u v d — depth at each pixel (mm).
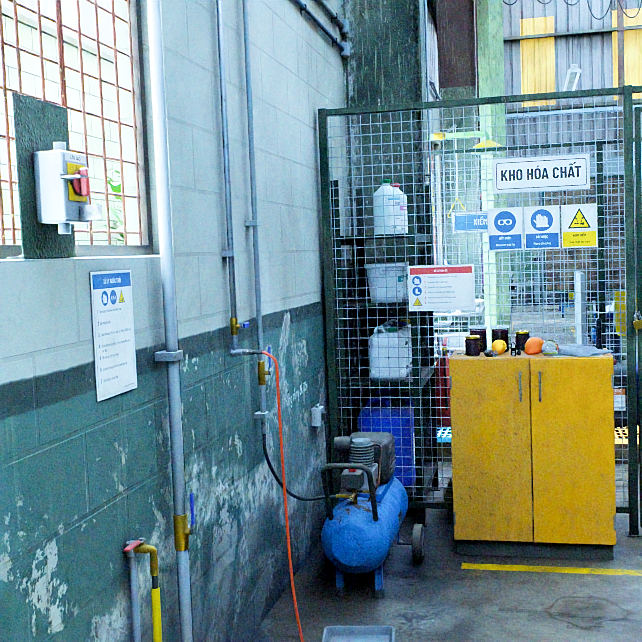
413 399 4500
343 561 3533
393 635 3183
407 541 4025
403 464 4628
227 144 3047
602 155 6210
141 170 2618
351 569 3555
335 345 4539
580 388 3879
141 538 2282
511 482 3977
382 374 4579
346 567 3553
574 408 3891
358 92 5286
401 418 4616
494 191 4278
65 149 1943
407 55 5206
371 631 3265
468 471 4015
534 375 3918
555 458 3926
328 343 4523
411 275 4400
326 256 4490
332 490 4581
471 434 3999
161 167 2461
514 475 3971
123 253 2464
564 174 4201
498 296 8955
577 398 3885
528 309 19721
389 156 5275
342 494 3600
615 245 6285
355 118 5302
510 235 4280
